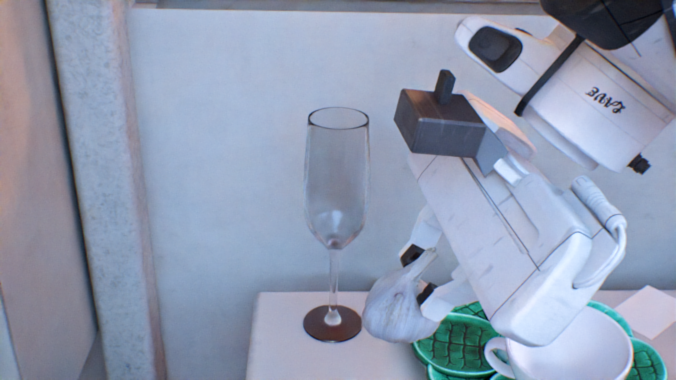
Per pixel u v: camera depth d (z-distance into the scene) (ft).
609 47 0.997
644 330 2.254
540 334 1.262
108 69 2.139
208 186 2.546
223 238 2.648
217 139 2.464
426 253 1.564
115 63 2.140
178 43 2.303
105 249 2.426
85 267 2.483
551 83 1.305
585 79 1.268
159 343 2.763
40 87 2.053
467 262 1.398
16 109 1.882
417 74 2.390
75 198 2.372
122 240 2.413
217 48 2.317
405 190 2.591
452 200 1.527
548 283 1.211
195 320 2.815
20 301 1.914
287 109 2.426
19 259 1.906
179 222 2.608
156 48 2.307
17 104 1.889
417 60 2.368
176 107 2.403
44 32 2.083
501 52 1.366
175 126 2.435
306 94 2.404
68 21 2.067
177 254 2.670
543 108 1.308
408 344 2.163
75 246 2.374
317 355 2.105
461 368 2.018
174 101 2.393
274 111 2.427
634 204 2.665
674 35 0.906
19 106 1.902
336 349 2.132
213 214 2.599
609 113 1.266
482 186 1.477
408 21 2.306
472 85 2.417
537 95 1.320
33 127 2.001
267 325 2.227
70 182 2.320
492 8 2.346
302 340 2.166
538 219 1.288
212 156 2.493
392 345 2.156
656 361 2.035
